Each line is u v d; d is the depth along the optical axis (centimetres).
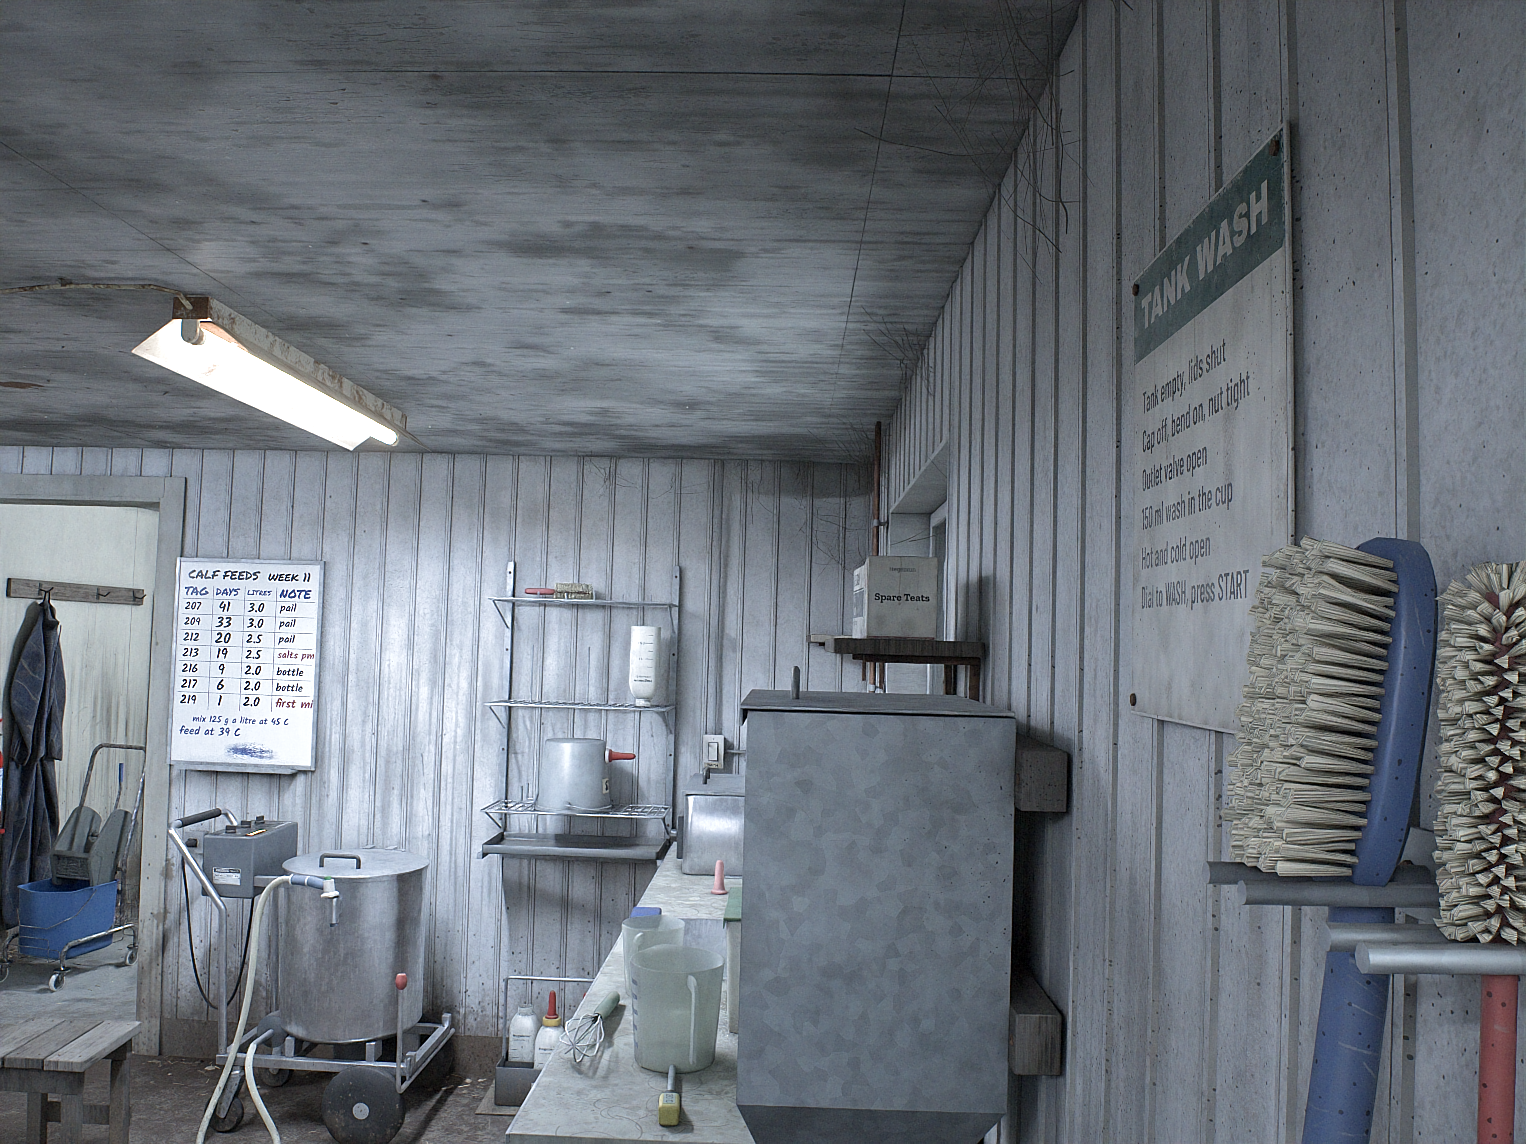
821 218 178.4
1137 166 97.1
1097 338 109.3
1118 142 102.3
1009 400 153.8
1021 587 142.6
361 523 422.7
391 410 335.8
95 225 187.6
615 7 119.6
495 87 137.9
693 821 339.1
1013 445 149.2
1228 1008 72.2
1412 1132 50.1
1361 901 44.5
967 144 150.2
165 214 182.5
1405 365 52.5
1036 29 121.2
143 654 653.1
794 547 417.9
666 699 415.8
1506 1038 35.8
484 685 417.9
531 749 416.0
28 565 548.2
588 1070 181.1
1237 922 71.4
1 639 529.6
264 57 131.0
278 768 409.8
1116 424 100.9
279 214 181.7
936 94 136.6
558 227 185.2
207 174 165.8
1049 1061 111.8
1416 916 49.3
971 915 115.9
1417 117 52.2
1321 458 61.8
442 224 184.9
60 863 510.2
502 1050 392.7
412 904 366.6
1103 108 108.4
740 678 415.2
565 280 212.9
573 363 278.2
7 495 425.9
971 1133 116.7
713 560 418.4
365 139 153.2
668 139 151.4
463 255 200.0
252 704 418.0
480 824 414.9
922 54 127.4
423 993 411.8
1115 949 97.5
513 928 412.4
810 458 411.3
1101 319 108.0
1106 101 107.3
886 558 165.8
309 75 135.4
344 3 119.4
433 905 413.1
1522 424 44.2
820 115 143.1
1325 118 61.8
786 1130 117.5
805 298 220.3
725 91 137.6
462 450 414.9
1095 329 110.1
